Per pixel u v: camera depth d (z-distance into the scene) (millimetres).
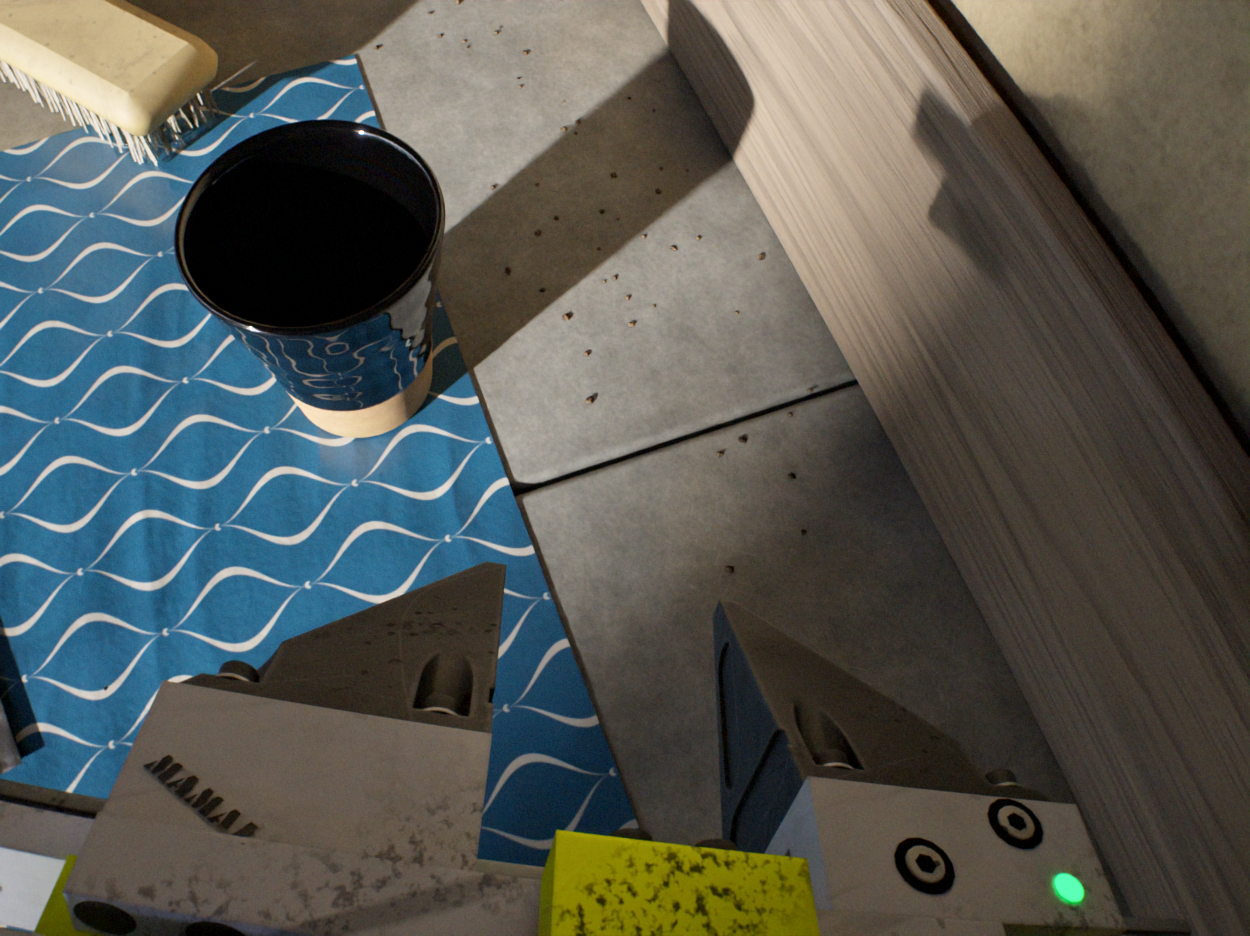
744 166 431
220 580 343
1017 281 276
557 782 321
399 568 349
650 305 405
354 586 345
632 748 329
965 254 296
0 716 313
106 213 407
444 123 441
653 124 449
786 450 381
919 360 343
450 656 143
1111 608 279
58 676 323
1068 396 270
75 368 374
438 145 435
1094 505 273
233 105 438
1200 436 233
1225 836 255
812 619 352
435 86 450
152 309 388
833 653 347
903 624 354
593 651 342
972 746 336
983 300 295
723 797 162
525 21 473
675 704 336
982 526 336
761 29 372
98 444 361
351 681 129
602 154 439
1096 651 293
